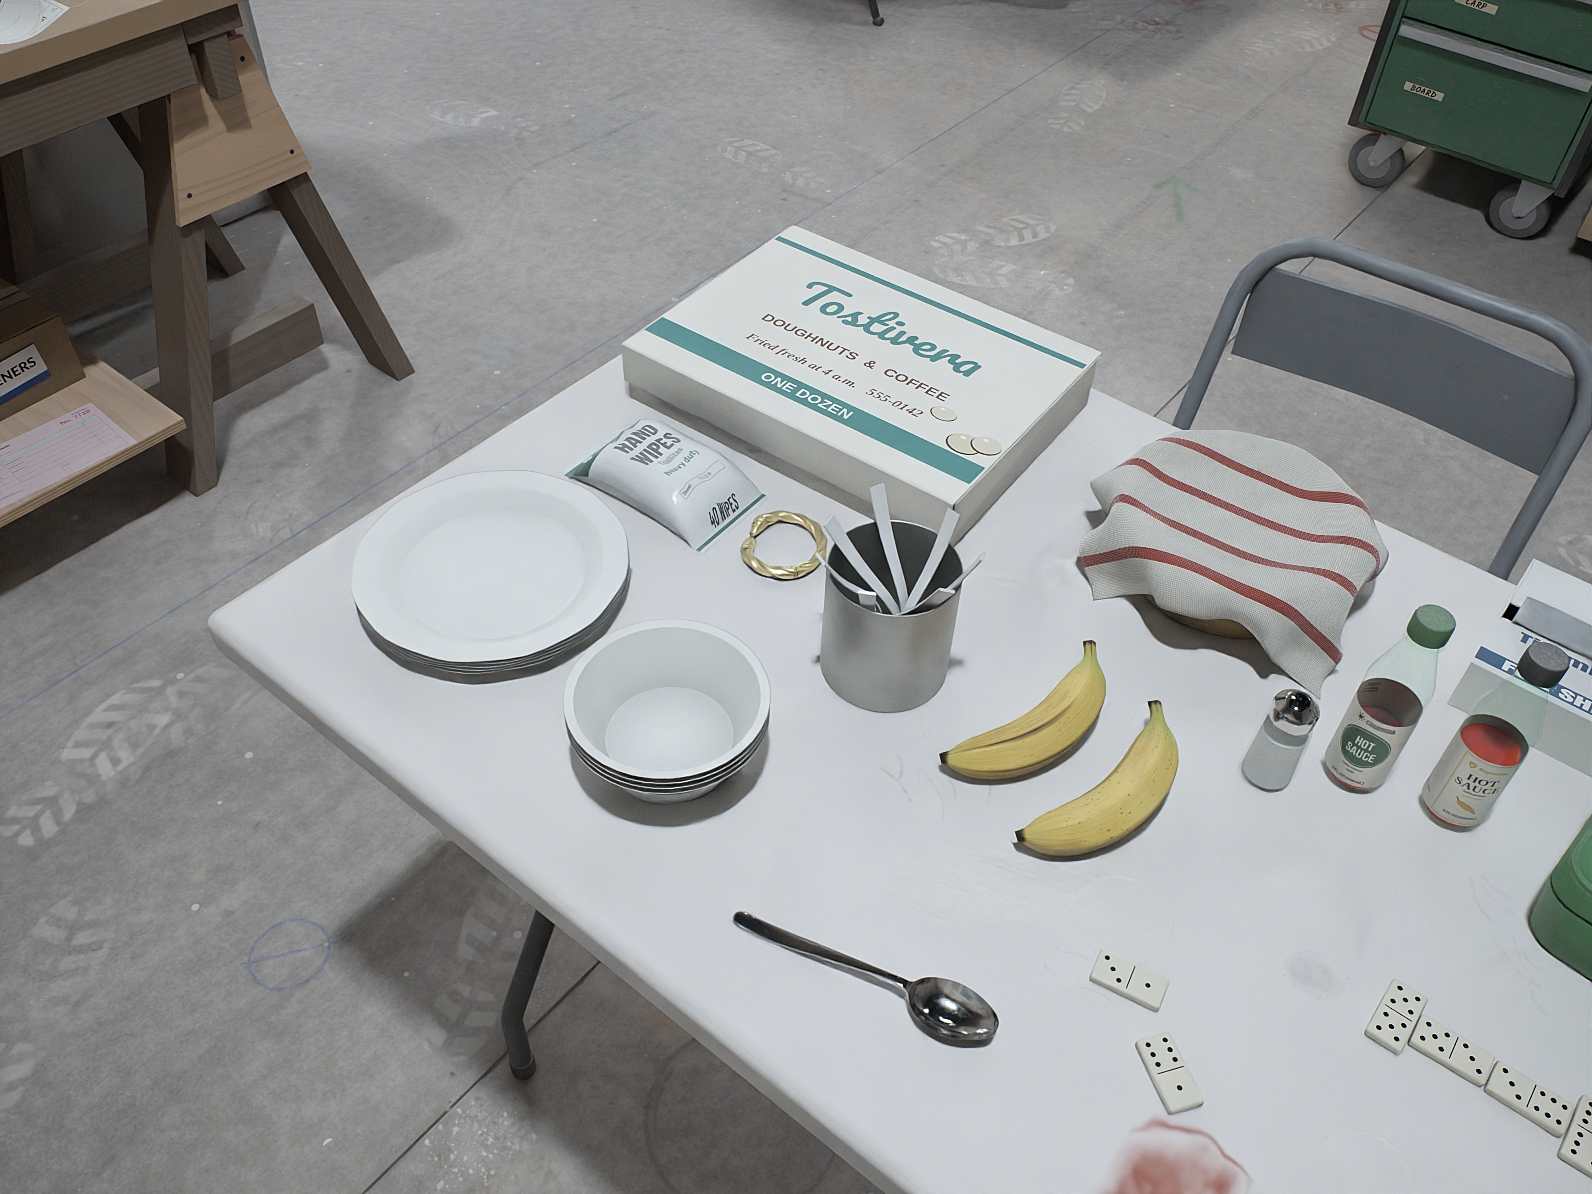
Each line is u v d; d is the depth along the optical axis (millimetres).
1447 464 2445
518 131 3192
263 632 1072
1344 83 3540
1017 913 918
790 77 3445
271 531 2210
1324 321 1512
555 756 997
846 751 1010
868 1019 860
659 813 965
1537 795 1005
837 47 3580
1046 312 2740
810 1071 835
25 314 2079
